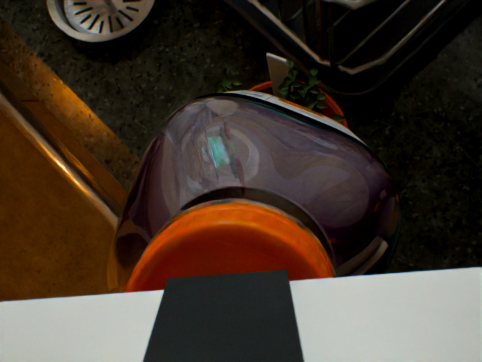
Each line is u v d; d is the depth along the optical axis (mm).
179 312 79
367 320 76
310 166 210
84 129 650
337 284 88
